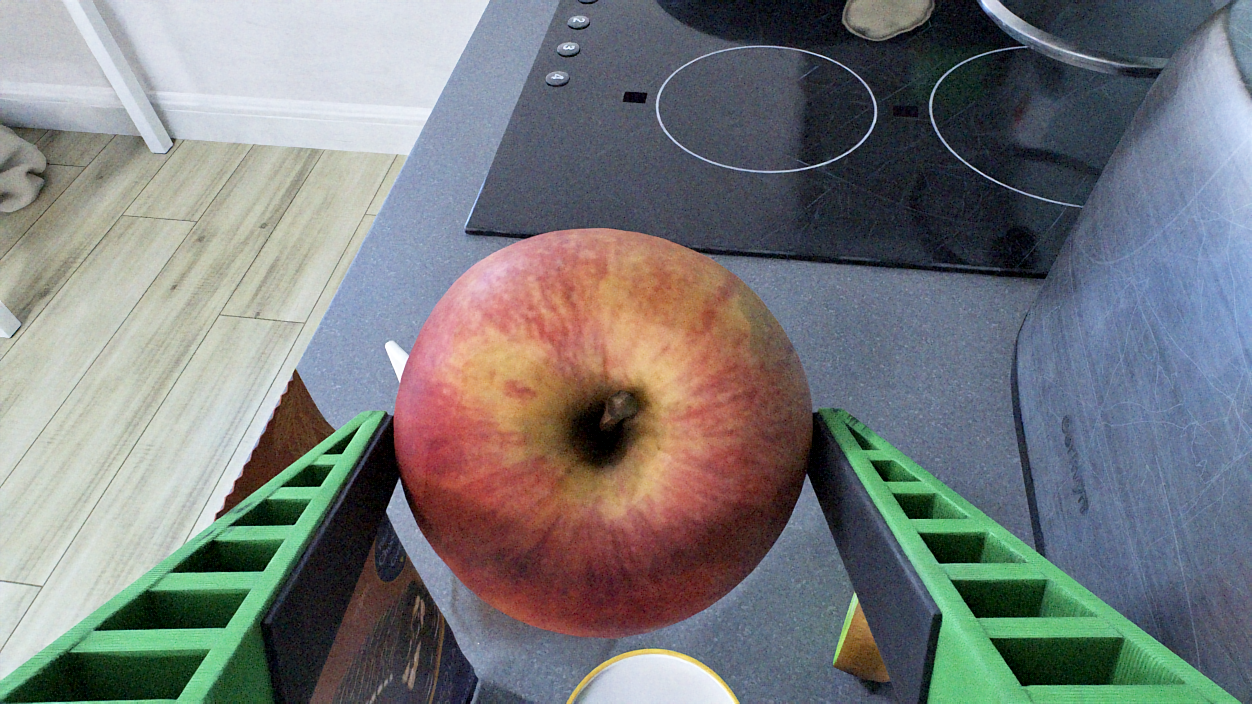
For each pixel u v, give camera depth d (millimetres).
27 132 2201
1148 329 278
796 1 663
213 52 1953
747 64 608
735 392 114
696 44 628
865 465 120
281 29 1875
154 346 1692
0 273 1852
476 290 122
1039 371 370
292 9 1831
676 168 533
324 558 104
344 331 462
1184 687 78
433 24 1803
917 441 399
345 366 445
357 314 470
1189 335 254
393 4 1782
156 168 2078
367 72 1925
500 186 529
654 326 114
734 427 114
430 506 120
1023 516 372
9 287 1822
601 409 122
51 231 1938
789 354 126
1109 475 294
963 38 617
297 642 95
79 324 1741
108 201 2001
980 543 104
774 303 462
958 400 414
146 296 1786
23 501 1468
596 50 629
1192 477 244
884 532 104
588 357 115
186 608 93
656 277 118
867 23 635
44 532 1426
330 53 1902
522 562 115
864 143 541
